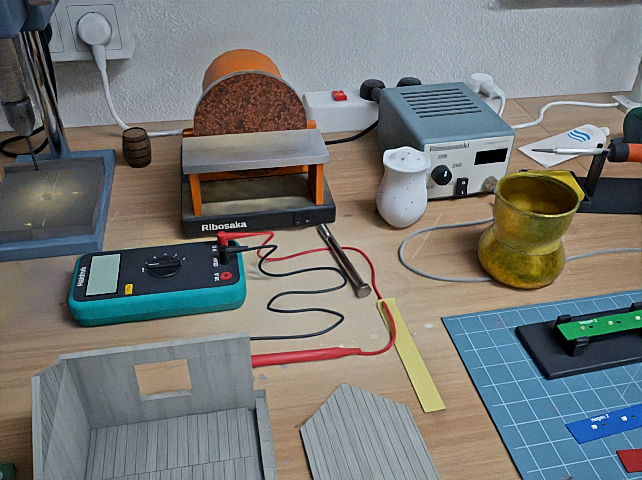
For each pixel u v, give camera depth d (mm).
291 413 484
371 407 484
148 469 433
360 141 849
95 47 753
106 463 436
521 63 946
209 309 564
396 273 624
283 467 446
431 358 533
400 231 682
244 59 684
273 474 432
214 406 470
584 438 466
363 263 635
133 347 420
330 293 597
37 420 348
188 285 554
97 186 684
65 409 398
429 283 612
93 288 547
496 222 593
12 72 569
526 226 563
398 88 781
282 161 620
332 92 872
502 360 529
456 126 698
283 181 704
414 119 710
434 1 859
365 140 851
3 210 643
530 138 866
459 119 713
